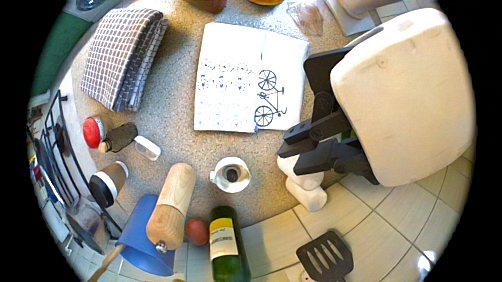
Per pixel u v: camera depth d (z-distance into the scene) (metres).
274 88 0.264
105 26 0.110
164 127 0.246
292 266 0.197
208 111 0.243
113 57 0.137
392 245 0.120
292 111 0.278
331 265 0.137
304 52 0.252
